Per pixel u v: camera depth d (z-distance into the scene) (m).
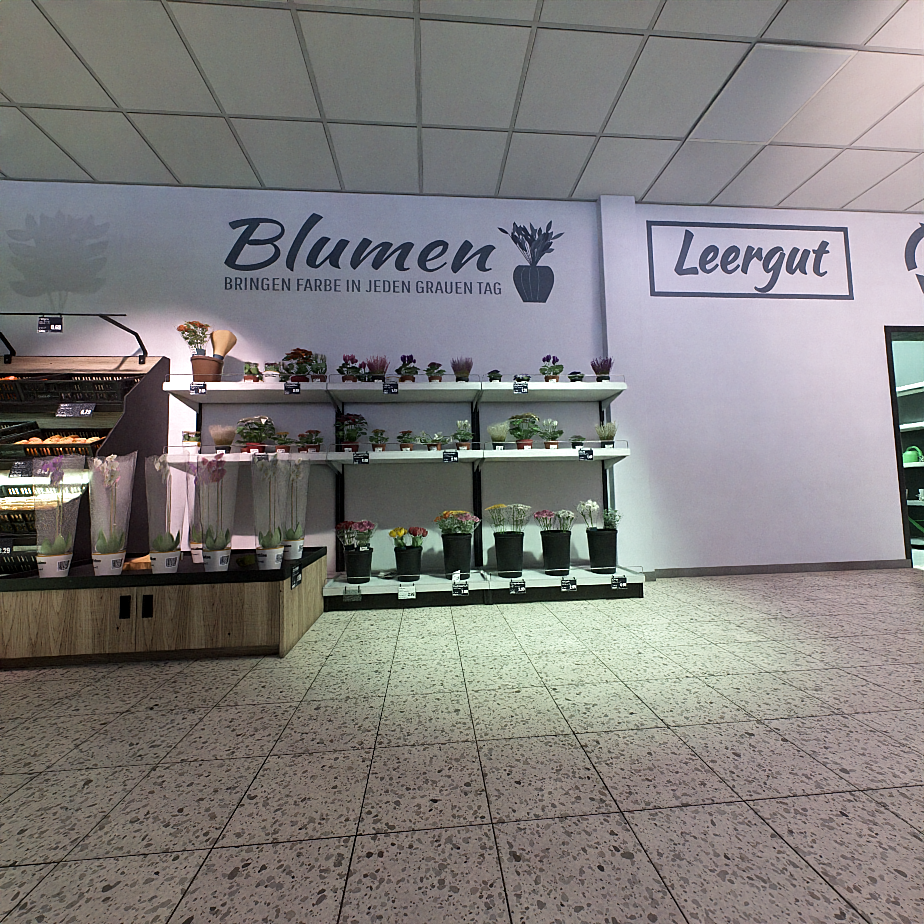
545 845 0.840
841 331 3.559
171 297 3.121
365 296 3.243
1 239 3.051
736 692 1.443
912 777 1.010
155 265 3.128
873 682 1.494
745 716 1.292
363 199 3.296
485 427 3.187
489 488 3.156
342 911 0.717
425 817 0.919
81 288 3.073
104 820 0.931
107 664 1.808
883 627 2.055
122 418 2.590
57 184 3.111
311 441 2.748
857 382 3.538
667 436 3.365
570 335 3.358
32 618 1.760
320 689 1.533
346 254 3.254
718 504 3.360
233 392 2.725
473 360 3.277
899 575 3.186
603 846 0.835
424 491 3.115
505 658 1.778
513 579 2.714
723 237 3.530
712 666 1.655
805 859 0.796
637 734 1.211
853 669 1.601
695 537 3.325
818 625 2.105
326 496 3.054
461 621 2.296
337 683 1.578
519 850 0.830
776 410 3.459
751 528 3.368
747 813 0.911
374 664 1.746
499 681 1.565
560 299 3.372
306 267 3.221
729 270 3.511
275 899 0.740
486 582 2.590
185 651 1.847
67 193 3.112
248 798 0.989
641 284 3.439
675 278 3.468
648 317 3.424
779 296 3.533
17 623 1.754
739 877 0.763
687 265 3.485
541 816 0.915
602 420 3.246
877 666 1.622
